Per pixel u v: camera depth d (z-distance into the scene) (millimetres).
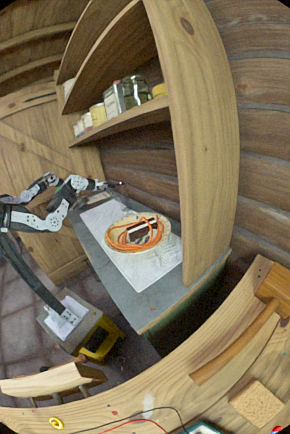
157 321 342
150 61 398
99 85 548
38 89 741
